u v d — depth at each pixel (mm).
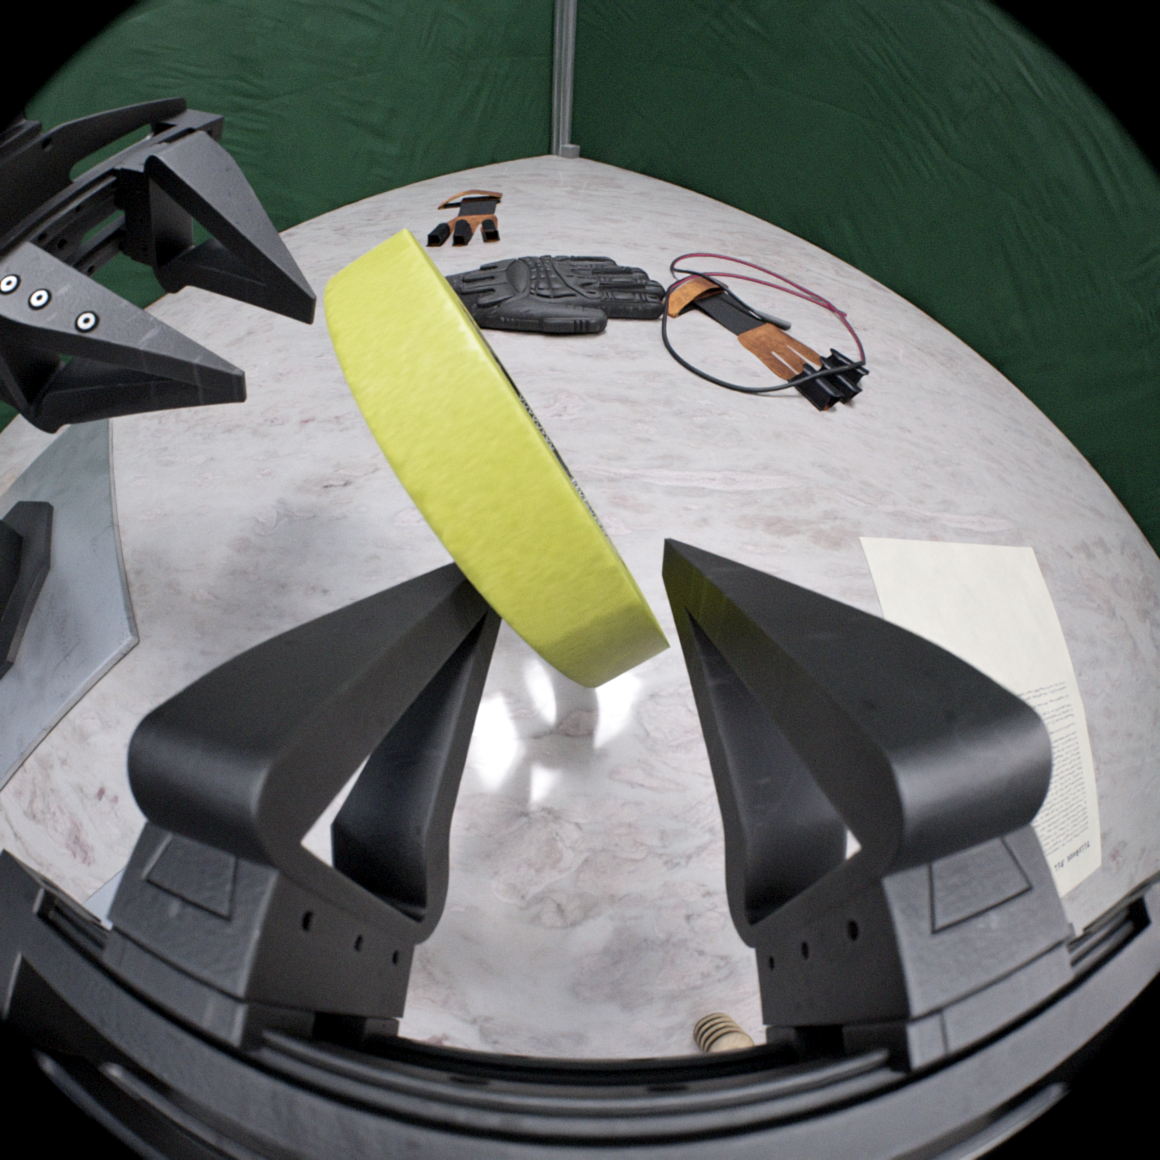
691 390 320
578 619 72
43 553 218
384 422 57
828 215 477
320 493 265
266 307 101
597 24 427
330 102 394
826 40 259
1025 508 293
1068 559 269
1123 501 325
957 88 196
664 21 367
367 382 57
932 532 270
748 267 444
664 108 512
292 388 316
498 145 631
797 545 258
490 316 337
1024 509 292
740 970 152
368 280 61
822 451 298
